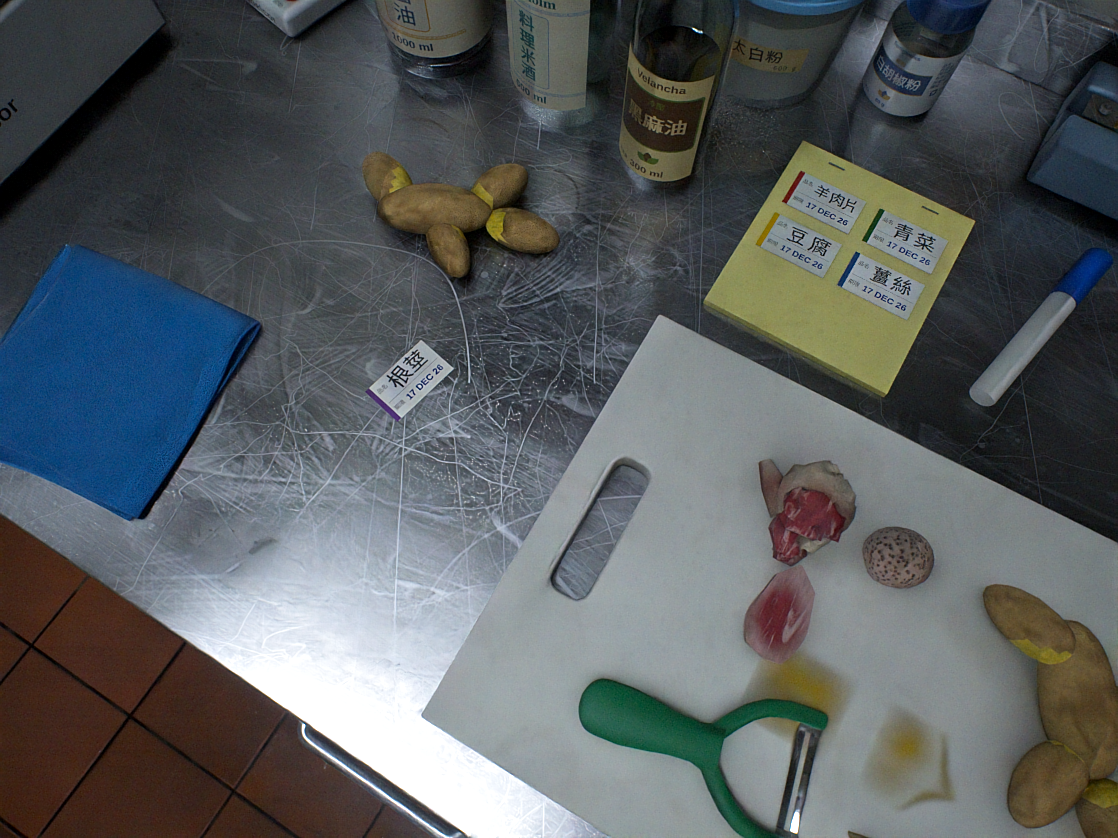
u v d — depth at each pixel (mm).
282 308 549
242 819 1209
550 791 431
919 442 518
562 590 485
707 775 426
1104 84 553
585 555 492
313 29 633
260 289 554
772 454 496
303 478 508
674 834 424
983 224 574
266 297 552
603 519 500
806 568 472
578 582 487
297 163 590
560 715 444
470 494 505
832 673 452
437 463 512
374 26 634
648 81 487
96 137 597
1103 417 524
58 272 549
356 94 612
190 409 519
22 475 509
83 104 594
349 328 544
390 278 558
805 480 458
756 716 436
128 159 590
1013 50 603
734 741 440
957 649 457
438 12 555
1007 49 605
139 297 536
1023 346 523
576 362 536
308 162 590
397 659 471
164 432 512
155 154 592
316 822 1208
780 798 430
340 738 457
